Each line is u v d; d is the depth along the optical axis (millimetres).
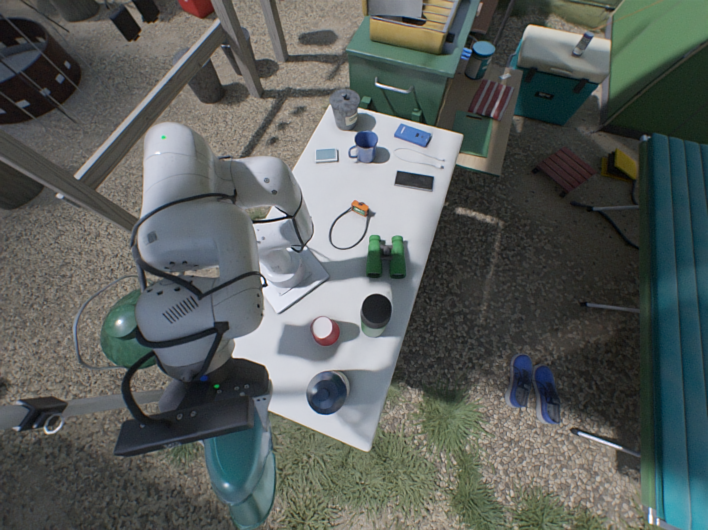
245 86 2270
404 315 822
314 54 2415
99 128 2114
